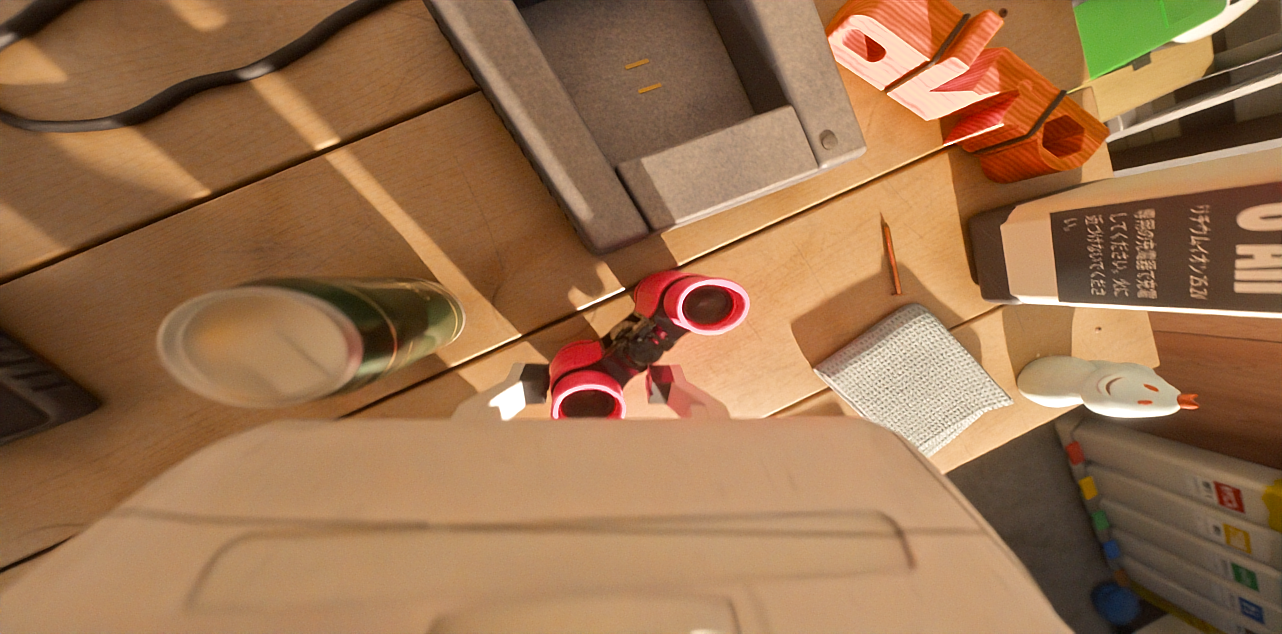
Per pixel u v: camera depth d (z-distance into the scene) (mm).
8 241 161
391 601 65
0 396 152
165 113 160
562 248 201
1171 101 947
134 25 151
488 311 203
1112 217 172
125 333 177
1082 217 182
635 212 154
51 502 189
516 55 133
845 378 237
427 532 77
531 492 85
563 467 93
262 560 70
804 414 255
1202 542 1293
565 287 207
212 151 165
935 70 184
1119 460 1340
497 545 75
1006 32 213
